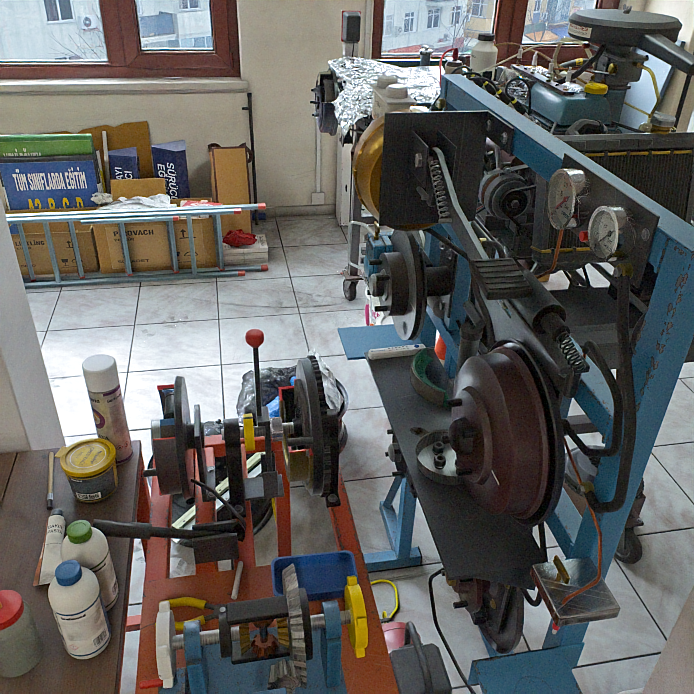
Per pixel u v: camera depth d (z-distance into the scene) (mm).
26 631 1119
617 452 793
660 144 1502
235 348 3115
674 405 2847
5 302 1415
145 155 4036
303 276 3742
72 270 3682
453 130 1130
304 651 912
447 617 1964
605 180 801
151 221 3436
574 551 956
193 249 3587
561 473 909
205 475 1369
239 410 2363
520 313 926
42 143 3627
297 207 4426
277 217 4430
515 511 982
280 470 1597
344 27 3085
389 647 1676
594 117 1648
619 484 758
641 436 803
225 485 2130
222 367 2986
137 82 3825
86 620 1032
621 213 750
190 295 3522
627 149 1493
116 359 3013
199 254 3731
